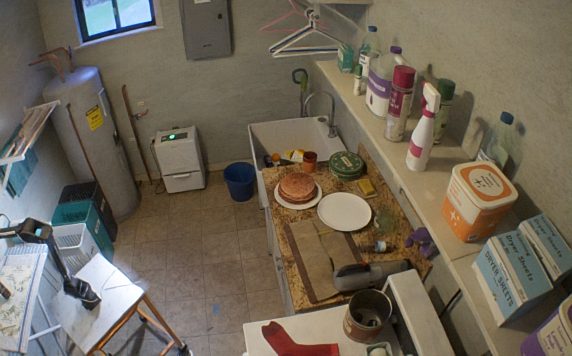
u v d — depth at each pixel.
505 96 0.753
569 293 0.547
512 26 0.649
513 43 0.666
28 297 1.231
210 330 2.083
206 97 2.839
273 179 1.859
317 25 2.395
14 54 1.645
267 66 2.761
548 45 0.544
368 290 1.146
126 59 2.432
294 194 1.699
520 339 0.501
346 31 1.852
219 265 2.505
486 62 0.799
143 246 2.632
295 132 2.523
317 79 2.672
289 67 2.805
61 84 2.010
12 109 1.677
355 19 1.683
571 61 0.486
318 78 2.638
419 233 1.231
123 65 2.459
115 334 1.997
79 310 1.316
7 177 1.464
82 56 2.296
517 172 0.753
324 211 1.644
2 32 1.445
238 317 2.167
